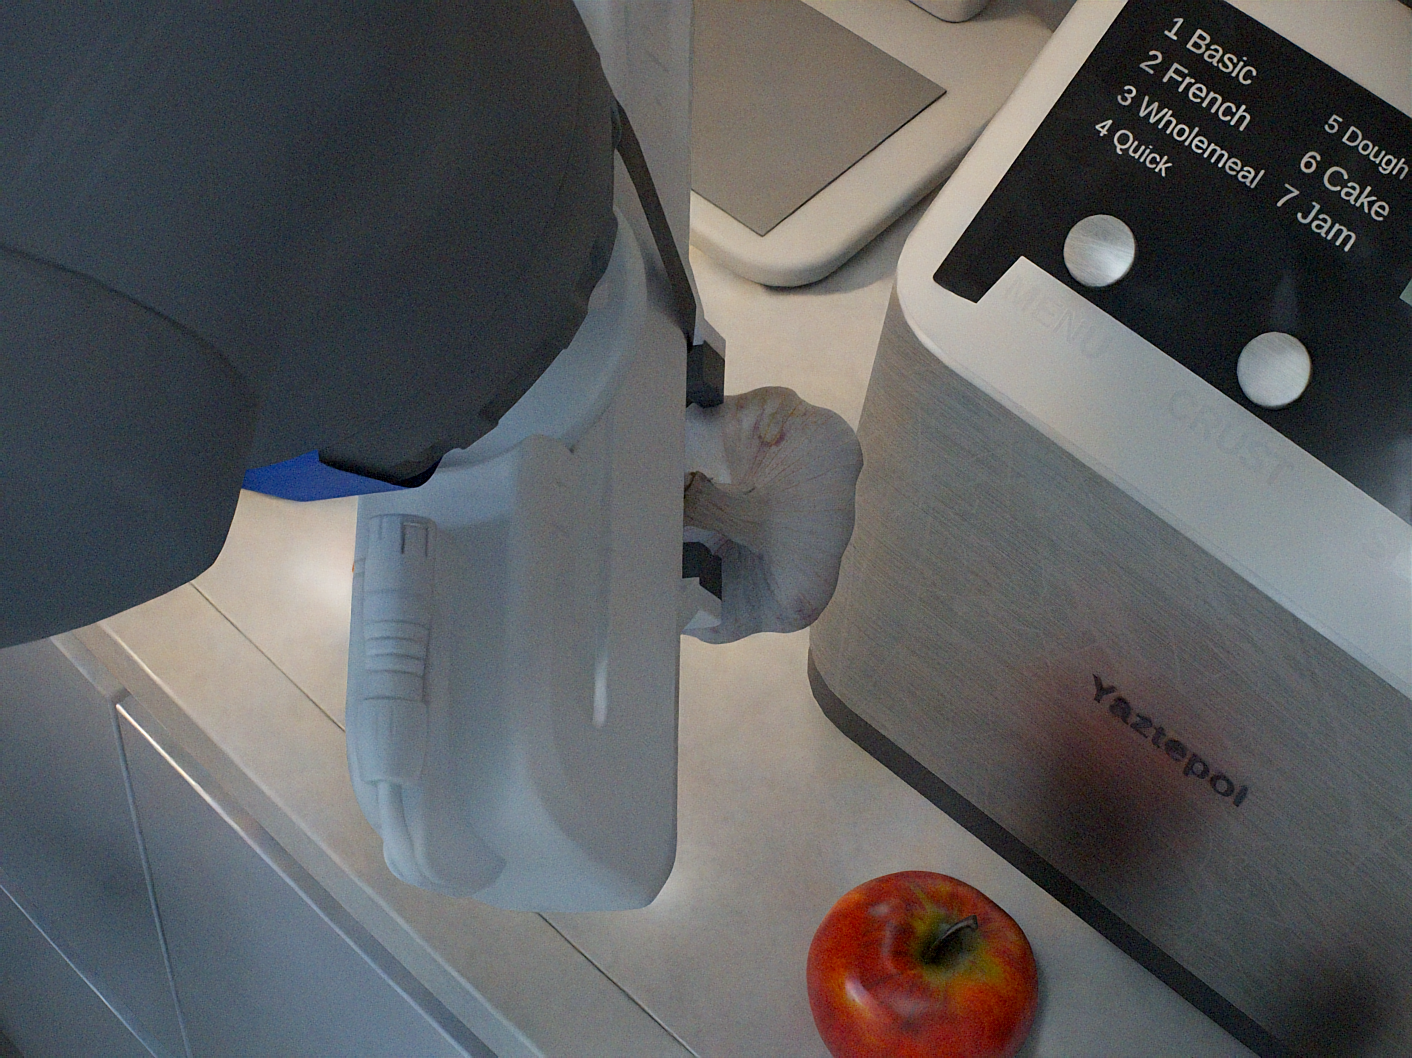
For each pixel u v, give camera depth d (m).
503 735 0.361
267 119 0.225
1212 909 0.622
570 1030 0.652
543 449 0.378
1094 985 0.679
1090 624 0.587
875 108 0.889
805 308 0.843
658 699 0.416
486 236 0.298
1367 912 0.574
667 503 0.430
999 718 0.640
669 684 0.422
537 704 0.366
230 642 0.723
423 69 0.252
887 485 0.615
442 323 0.301
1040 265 0.560
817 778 0.716
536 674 0.367
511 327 0.316
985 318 0.562
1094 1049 0.665
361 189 0.249
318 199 0.239
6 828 1.038
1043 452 0.560
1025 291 0.560
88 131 0.208
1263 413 0.536
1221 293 0.544
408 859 0.353
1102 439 0.548
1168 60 0.557
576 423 0.383
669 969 0.668
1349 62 0.542
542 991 0.659
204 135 0.218
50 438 0.210
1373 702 0.527
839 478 0.502
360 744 0.350
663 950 0.672
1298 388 0.530
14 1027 1.384
